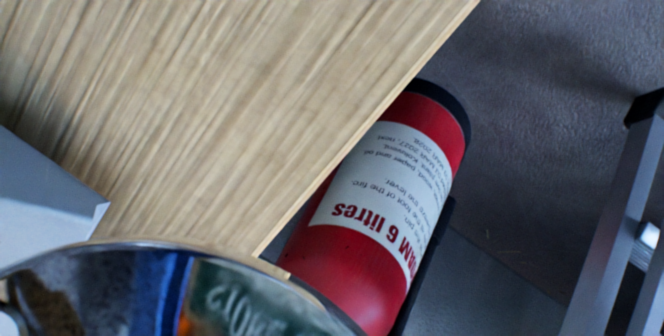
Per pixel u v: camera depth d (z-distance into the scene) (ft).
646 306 3.382
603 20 4.153
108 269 0.375
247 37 1.048
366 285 3.806
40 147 1.260
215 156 1.167
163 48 1.094
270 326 0.370
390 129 4.381
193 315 0.371
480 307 4.916
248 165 1.159
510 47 4.387
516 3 4.246
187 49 1.084
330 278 3.791
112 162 1.232
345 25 1.000
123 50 1.115
